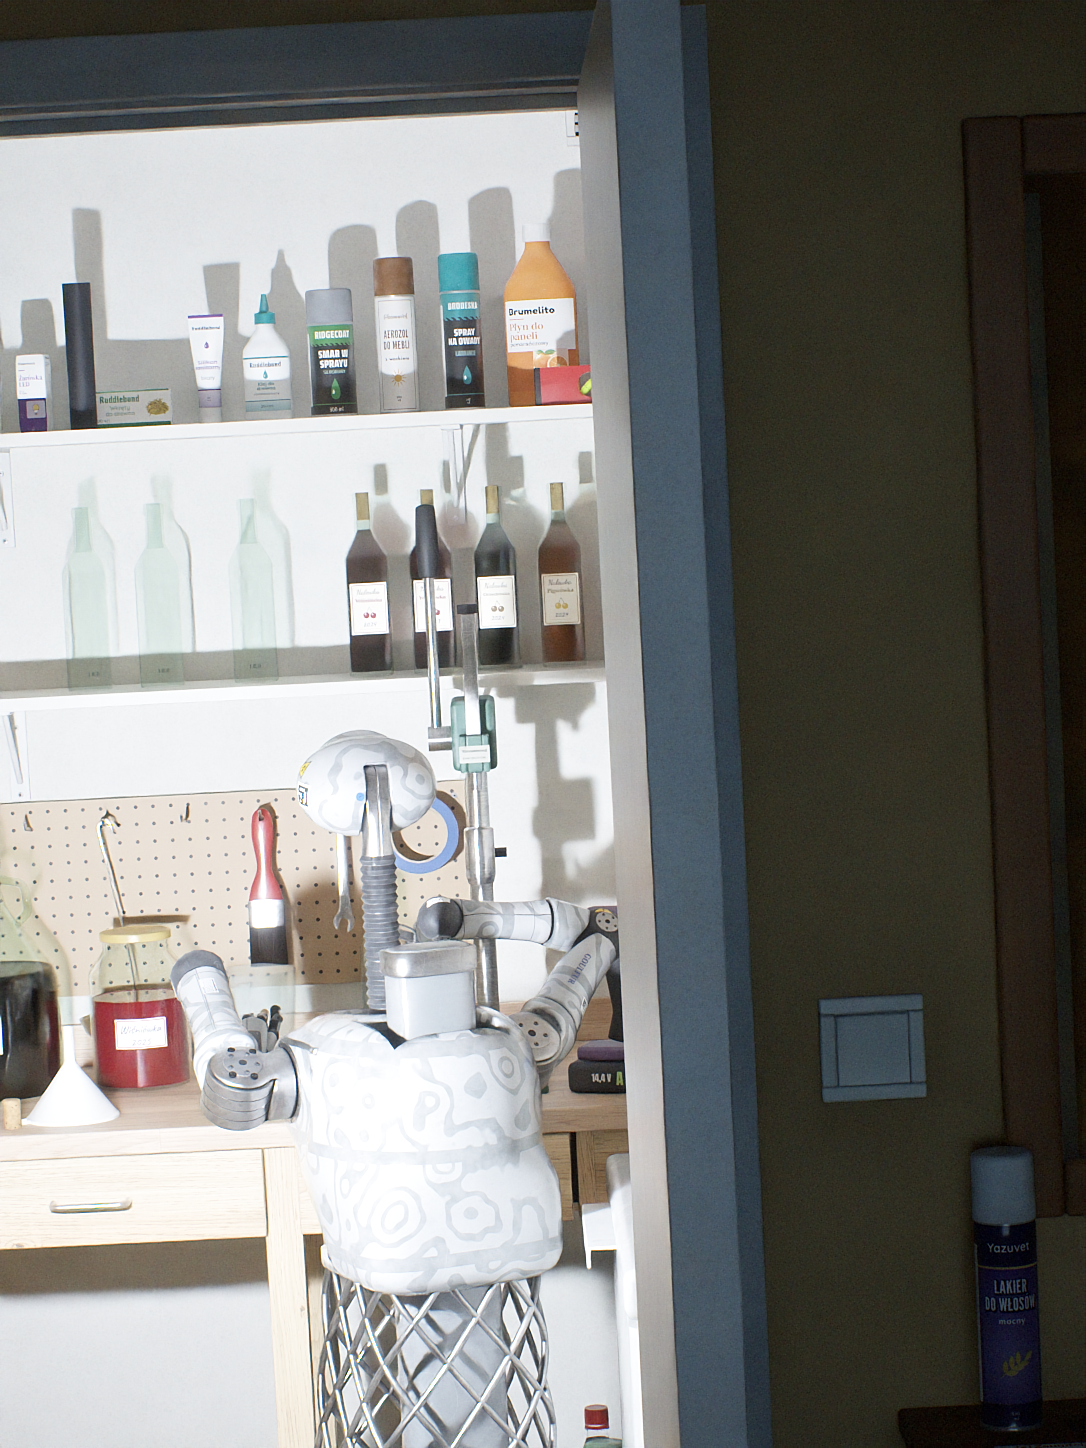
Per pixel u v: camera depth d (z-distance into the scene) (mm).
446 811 5290
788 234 2912
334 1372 4434
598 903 5364
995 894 2934
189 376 5303
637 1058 2611
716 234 2912
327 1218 4369
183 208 5286
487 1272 4307
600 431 2729
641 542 2132
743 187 2909
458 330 5137
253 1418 5414
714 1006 2152
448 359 5147
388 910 4479
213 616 5328
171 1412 5412
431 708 5046
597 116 2424
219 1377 5409
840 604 2934
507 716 5343
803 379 2921
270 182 5285
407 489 5318
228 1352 5406
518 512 5322
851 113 2906
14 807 5329
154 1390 5409
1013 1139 2943
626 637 2383
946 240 2914
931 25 2902
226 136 5279
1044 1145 2944
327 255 5293
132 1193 4832
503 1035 4346
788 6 2899
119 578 5323
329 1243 4380
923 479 2927
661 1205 2272
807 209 2911
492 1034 4335
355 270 5295
